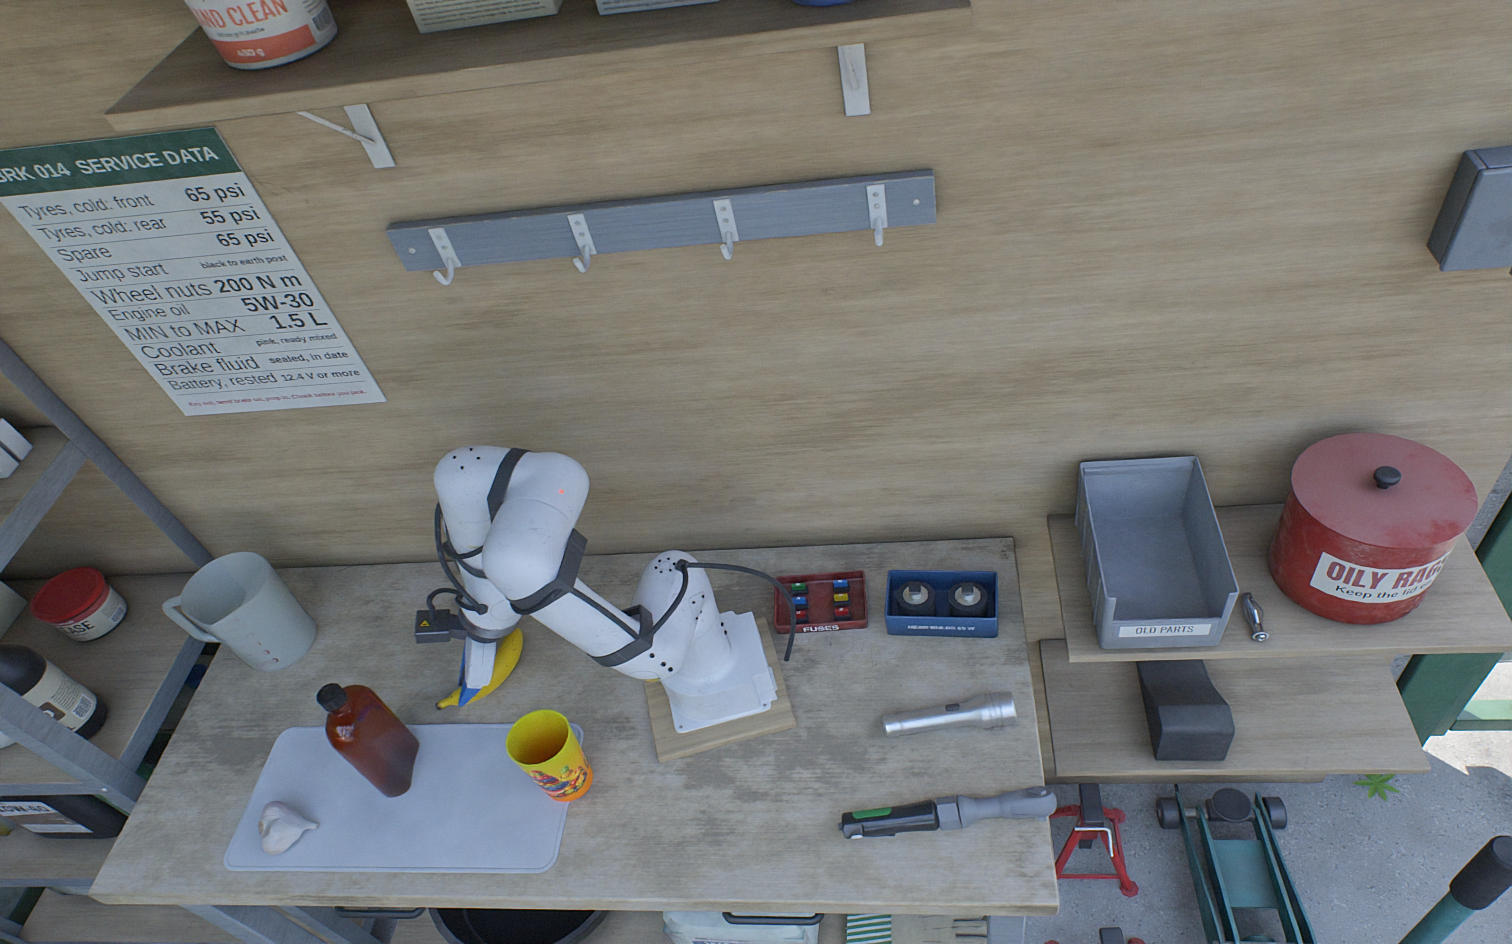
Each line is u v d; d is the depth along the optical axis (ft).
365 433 4.700
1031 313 3.913
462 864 4.203
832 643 4.691
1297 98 3.190
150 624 5.443
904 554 4.986
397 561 5.483
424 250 3.799
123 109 2.781
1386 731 4.986
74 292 4.150
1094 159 3.397
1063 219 3.583
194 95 2.776
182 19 3.234
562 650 4.901
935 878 3.875
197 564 5.428
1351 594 4.021
